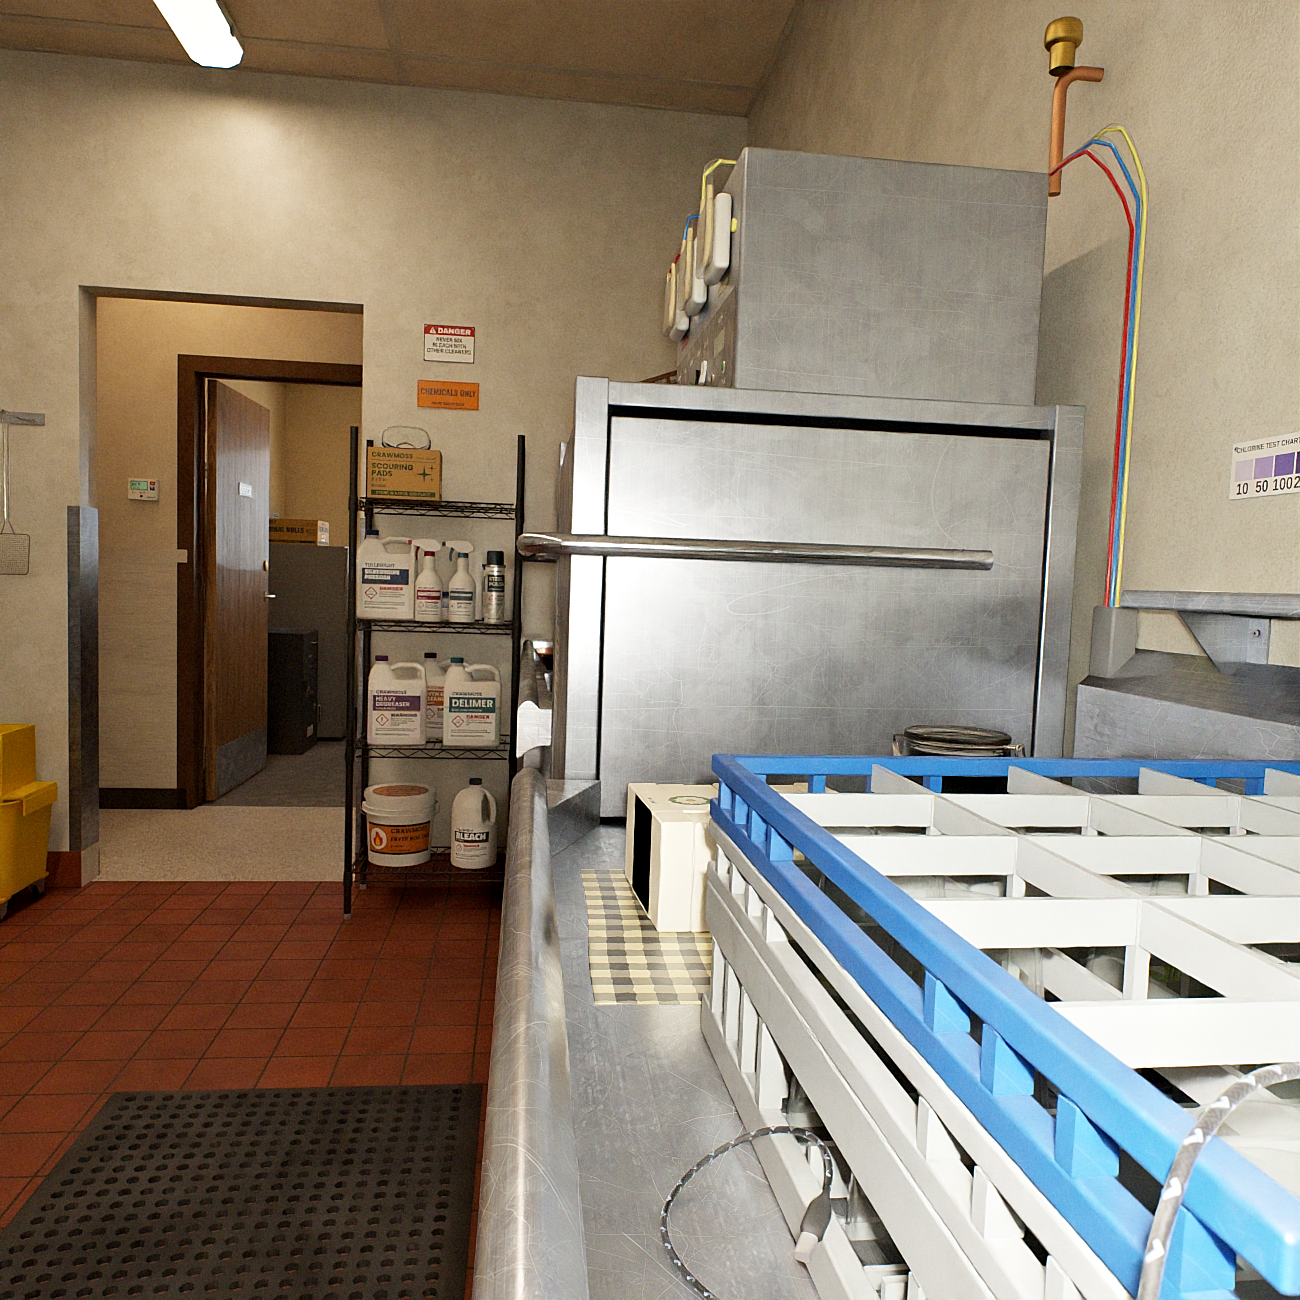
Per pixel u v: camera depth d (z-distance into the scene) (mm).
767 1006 524
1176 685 1140
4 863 3267
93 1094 2260
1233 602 959
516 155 3675
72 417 3568
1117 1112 231
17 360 3532
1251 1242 190
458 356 3701
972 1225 299
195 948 3143
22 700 3620
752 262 1285
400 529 3728
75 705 3641
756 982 547
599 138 3705
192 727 4895
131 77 3506
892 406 1287
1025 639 1314
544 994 569
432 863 3586
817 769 675
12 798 3286
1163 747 1132
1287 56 1049
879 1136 371
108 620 4818
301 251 3614
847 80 2553
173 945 3161
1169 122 1242
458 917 3514
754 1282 441
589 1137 551
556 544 1171
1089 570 1392
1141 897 398
